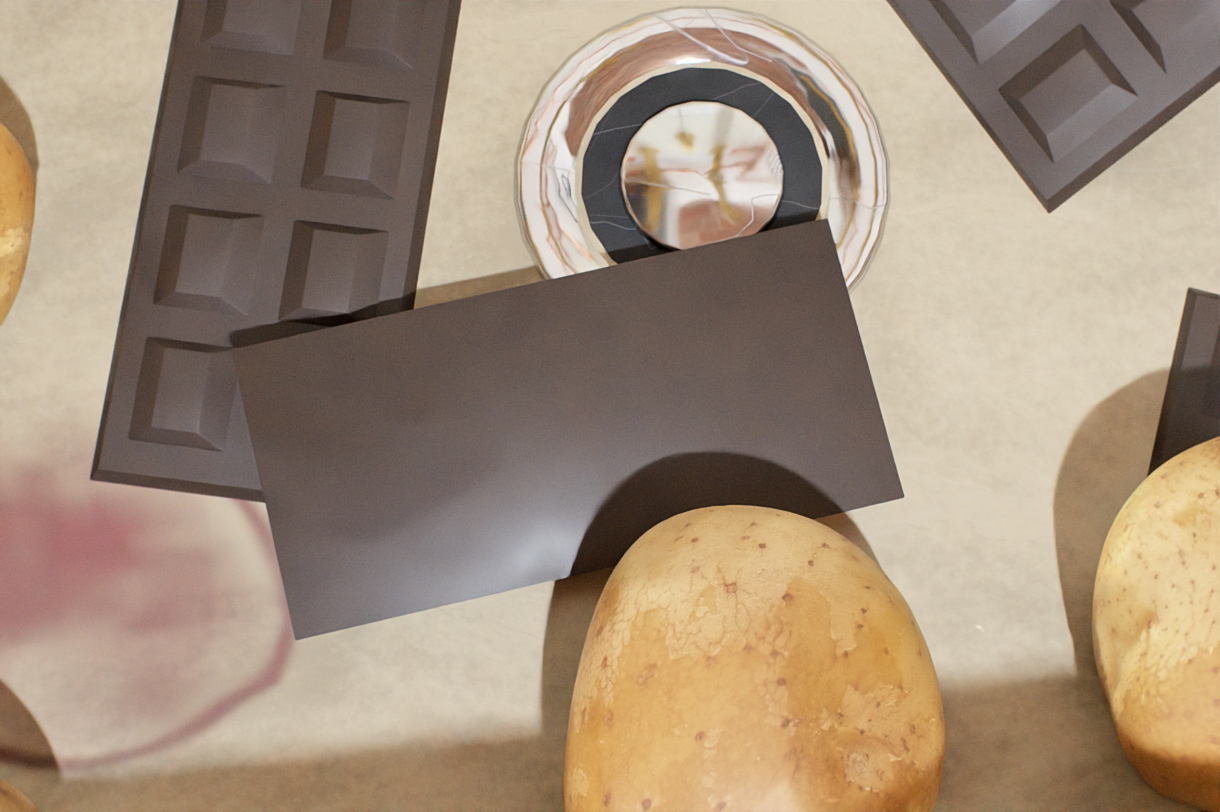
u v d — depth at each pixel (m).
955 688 0.536
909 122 0.566
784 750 0.473
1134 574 0.496
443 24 0.569
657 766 0.474
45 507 0.547
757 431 0.541
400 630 0.541
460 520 0.533
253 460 0.546
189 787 0.533
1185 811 0.530
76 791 0.534
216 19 0.568
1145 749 0.494
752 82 0.569
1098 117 0.552
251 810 0.532
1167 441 0.545
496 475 0.536
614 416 0.540
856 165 0.563
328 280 0.551
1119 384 0.552
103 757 0.535
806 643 0.481
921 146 0.565
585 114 0.566
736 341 0.546
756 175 0.560
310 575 0.529
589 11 0.573
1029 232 0.560
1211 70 0.545
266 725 0.536
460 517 0.533
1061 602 0.540
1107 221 0.560
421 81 0.566
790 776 0.472
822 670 0.481
